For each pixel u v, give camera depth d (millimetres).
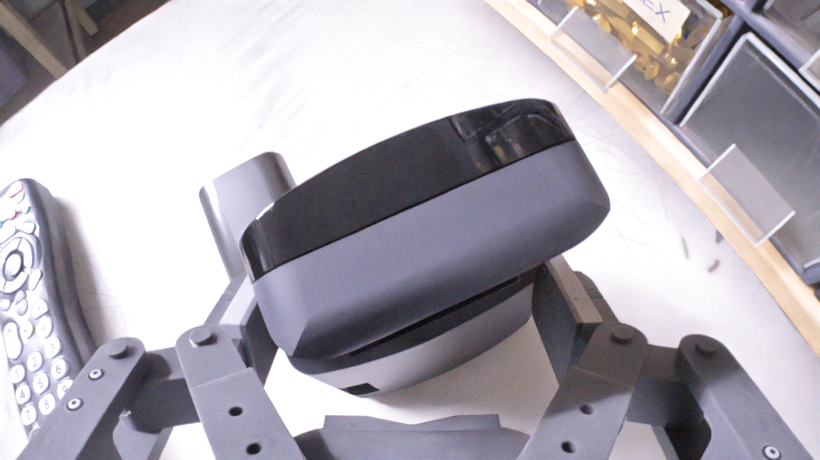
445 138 60
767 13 91
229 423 68
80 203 259
